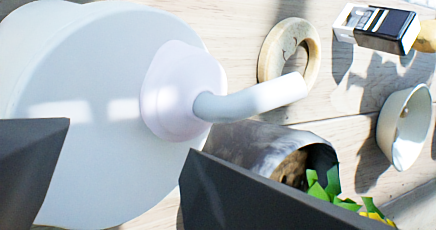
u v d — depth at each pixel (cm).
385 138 43.0
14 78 10.5
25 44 11.4
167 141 13.2
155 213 25.6
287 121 33.5
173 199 26.4
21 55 11.0
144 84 12.0
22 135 5.1
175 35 12.7
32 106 10.1
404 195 55.1
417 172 56.9
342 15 35.8
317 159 25.8
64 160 10.9
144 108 11.8
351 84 39.7
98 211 11.9
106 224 12.2
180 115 11.8
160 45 12.4
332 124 38.6
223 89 13.0
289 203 6.2
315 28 33.9
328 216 5.4
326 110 37.4
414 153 47.6
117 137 11.9
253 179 7.1
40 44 10.7
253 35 28.9
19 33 14.4
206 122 12.6
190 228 8.6
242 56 28.5
